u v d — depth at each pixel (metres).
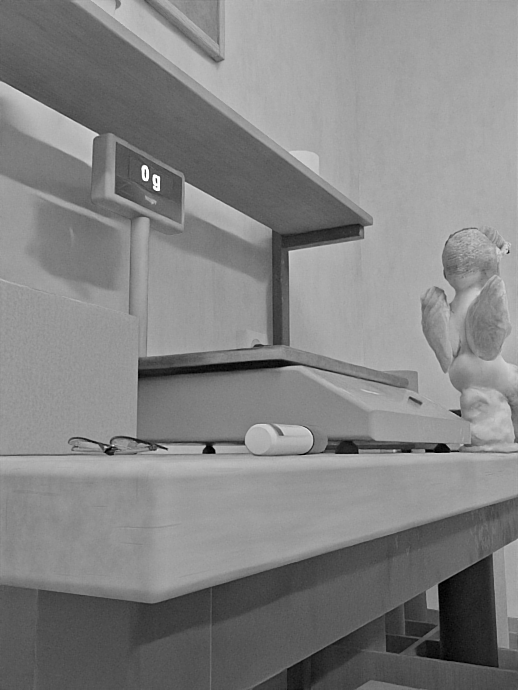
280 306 1.643
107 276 1.197
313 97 2.004
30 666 0.994
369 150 2.259
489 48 2.107
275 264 1.664
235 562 0.189
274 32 1.821
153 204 1.053
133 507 0.166
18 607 0.984
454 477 0.380
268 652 0.268
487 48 2.110
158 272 1.319
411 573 0.414
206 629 0.226
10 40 0.875
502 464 0.488
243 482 0.196
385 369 2.138
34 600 1.009
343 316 2.066
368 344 2.176
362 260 2.222
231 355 0.717
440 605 1.518
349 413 0.656
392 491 0.296
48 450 0.584
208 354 0.731
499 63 2.086
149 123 1.097
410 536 0.418
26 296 0.575
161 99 1.022
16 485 0.185
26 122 1.067
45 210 1.086
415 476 0.324
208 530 0.179
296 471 0.223
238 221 1.588
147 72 0.950
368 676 1.526
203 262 1.452
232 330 1.529
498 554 1.629
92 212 1.177
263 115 1.732
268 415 0.698
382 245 2.195
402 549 0.404
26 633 0.992
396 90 2.239
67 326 0.615
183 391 0.753
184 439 0.745
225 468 0.189
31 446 0.568
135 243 1.034
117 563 0.166
